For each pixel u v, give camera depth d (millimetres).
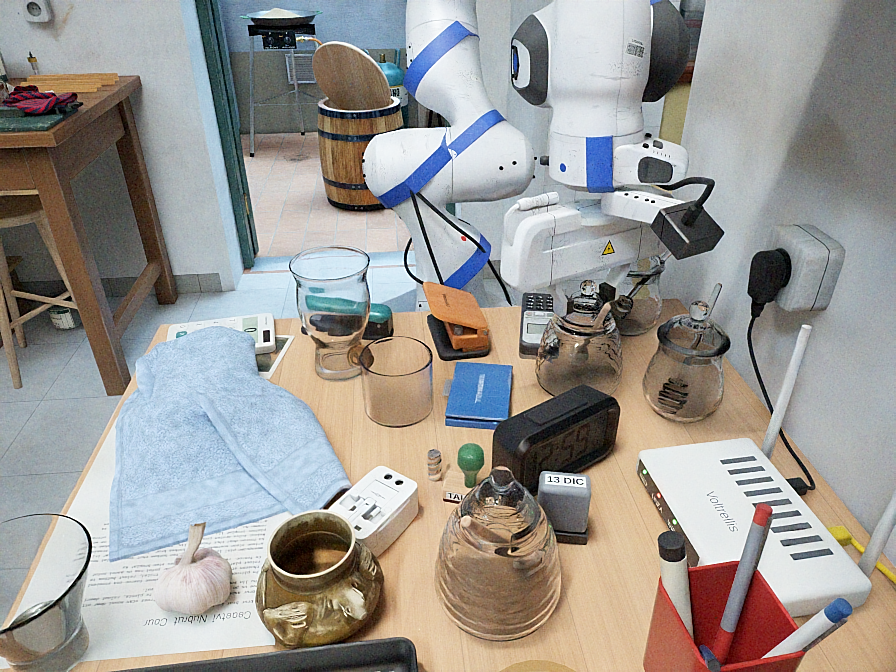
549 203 648
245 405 679
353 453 693
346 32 4252
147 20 2088
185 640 512
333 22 4215
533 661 472
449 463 679
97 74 2078
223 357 762
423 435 716
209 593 514
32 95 1691
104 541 595
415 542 593
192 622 525
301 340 880
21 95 1682
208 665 467
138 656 501
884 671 489
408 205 979
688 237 549
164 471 647
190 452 650
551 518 578
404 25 4262
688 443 703
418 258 1053
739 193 817
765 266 657
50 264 2476
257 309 2475
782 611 425
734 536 553
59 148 1730
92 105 1808
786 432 744
